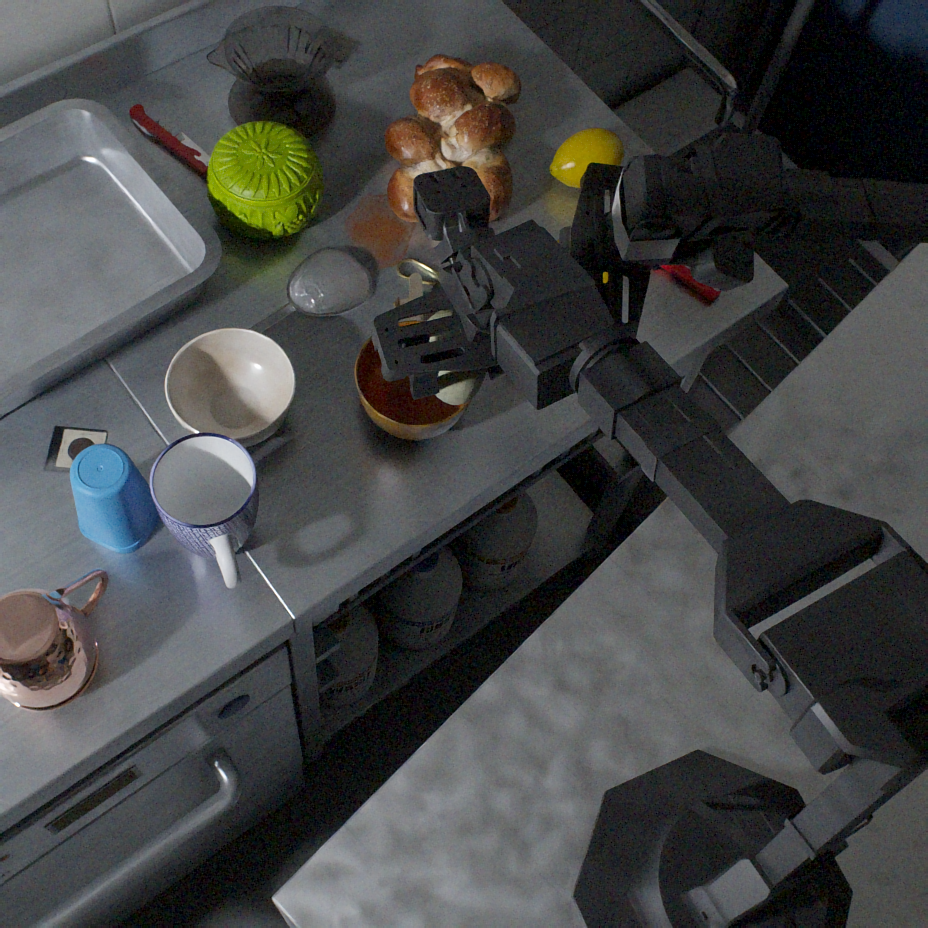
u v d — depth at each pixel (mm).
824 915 814
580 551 1868
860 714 507
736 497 589
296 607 1003
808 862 710
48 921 1084
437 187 806
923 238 864
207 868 1728
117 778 1018
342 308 1136
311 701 1460
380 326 800
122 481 936
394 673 1755
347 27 1309
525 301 666
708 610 996
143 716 951
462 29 1322
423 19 1324
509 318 660
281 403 1067
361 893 873
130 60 1221
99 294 1126
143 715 952
